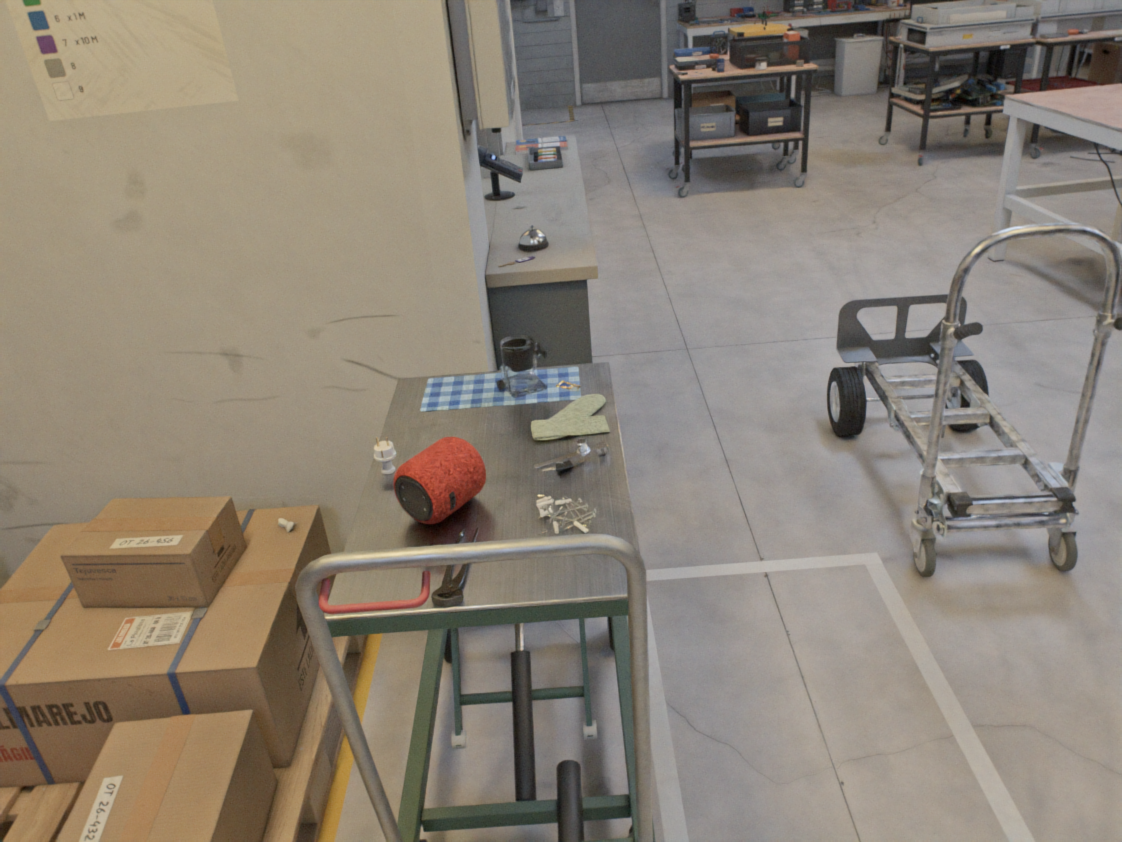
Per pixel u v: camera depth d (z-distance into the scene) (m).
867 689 2.187
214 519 2.001
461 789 2.022
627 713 1.935
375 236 2.075
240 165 1.991
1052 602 2.403
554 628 2.466
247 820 1.710
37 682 1.800
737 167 6.845
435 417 1.908
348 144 1.974
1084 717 2.063
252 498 2.418
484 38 1.945
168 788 1.640
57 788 1.934
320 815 1.965
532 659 2.368
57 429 2.303
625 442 3.326
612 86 9.741
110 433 2.312
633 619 1.265
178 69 1.891
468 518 1.565
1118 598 2.397
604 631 2.440
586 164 7.325
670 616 2.472
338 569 1.187
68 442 2.322
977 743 2.021
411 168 2.002
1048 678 2.173
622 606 1.361
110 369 2.225
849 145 7.191
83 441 2.322
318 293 2.140
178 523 1.997
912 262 4.749
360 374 2.245
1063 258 4.629
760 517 2.846
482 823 1.778
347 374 2.245
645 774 1.494
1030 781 1.926
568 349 2.465
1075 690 2.134
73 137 1.955
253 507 2.432
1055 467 2.472
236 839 1.648
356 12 1.846
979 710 2.104
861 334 3.217
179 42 1.866
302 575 1.201
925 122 6.332
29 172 1.989
